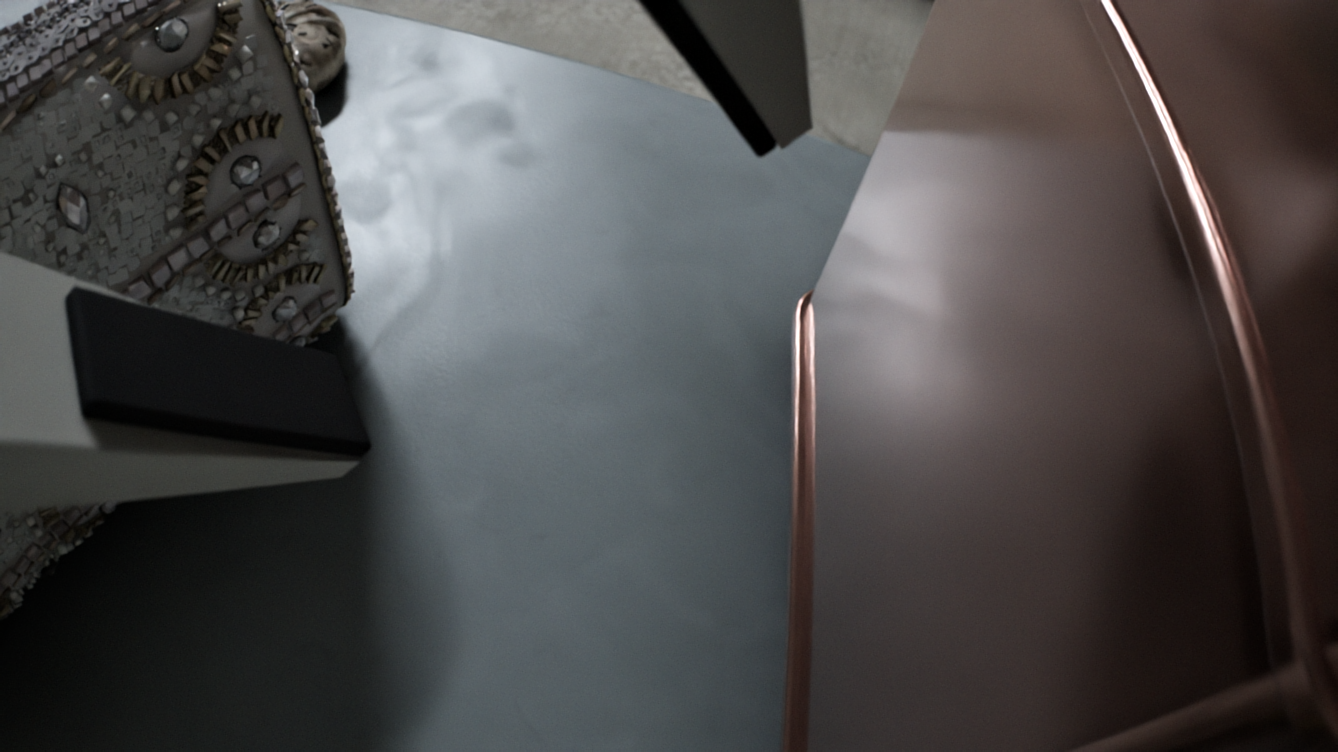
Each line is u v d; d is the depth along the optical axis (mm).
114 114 112
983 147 107
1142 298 67
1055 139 86
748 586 187
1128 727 57
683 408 208
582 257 228
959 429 105
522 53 270
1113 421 69
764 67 56
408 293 215
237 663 161
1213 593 51
